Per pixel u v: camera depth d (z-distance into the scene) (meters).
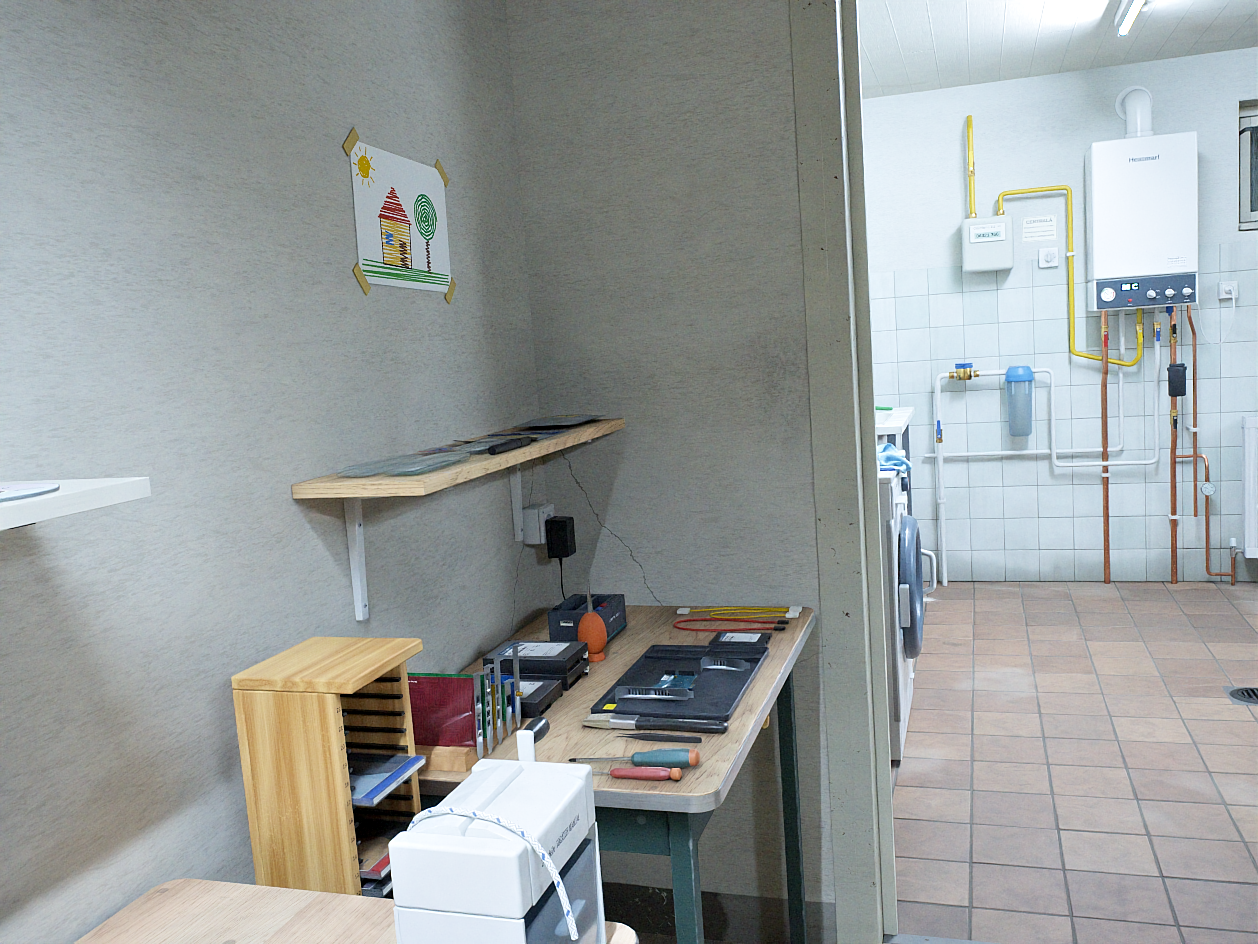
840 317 2.059
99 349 1.143
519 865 0.814
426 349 1.820
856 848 2.199
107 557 1.145
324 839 1.211
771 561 2.171
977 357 5.083
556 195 2.197
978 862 2.577
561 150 2.181
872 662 2.227
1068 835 2.676
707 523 2.200
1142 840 2.624
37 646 1.057
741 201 2.088
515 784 0.921
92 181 1.141
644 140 2.127
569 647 1.796
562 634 1.976
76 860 1.095
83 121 1.132
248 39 1.395
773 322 2.102
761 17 2.028
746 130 2.066
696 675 1.735
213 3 1.332
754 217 2.084
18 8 1.058
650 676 1.767
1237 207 4.675
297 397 1.472
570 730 1.558
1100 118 4.785
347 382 1.589
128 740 1.165
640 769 1.365
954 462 5.180
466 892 0.827
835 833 2.208
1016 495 5.117
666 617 2.136
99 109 1.153
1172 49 4.504
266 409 1.407
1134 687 3.659
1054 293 4.942
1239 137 4.817
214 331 1.316
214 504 1.307
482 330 2.028
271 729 1.212
